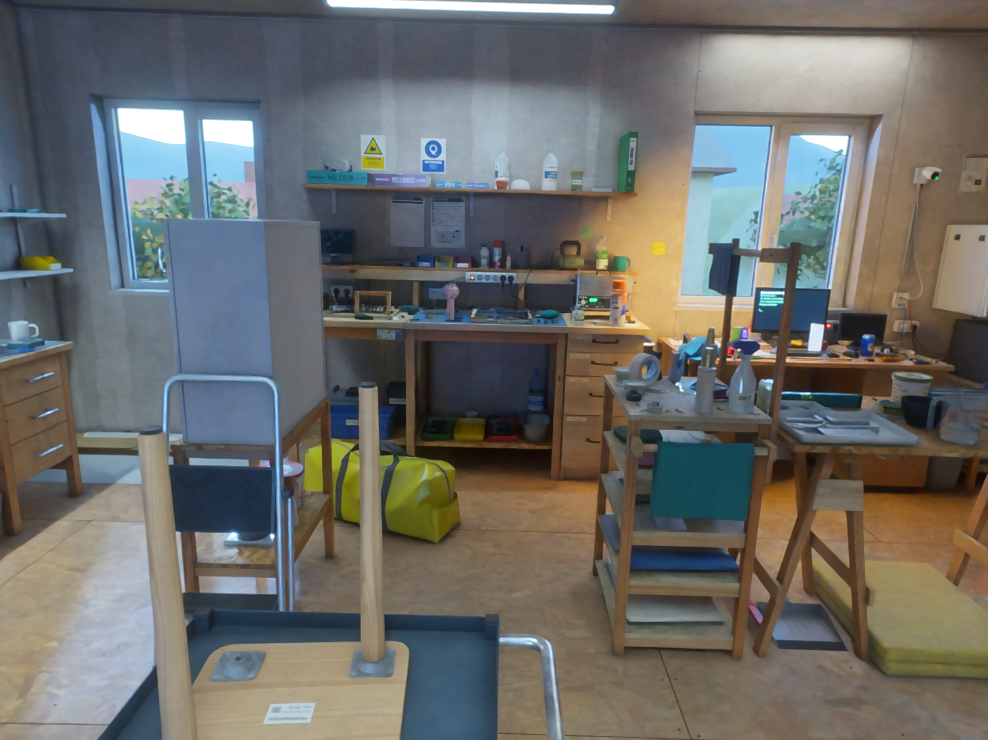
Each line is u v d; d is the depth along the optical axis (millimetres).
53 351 3100
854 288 4062
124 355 4179
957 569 2592
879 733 1919
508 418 4181
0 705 1943
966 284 3772
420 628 1081
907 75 3767
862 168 3999
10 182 3705
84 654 2167
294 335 2240
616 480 2540
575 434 3634
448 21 3718
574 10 3312
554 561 2823
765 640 2221
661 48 3740
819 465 2095
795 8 3396
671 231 3972
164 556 693
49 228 4002
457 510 3075
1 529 2994
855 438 1977
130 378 4214
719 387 2392
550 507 3356
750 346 2034
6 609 2402
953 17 3504
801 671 2172
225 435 2071
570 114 3825
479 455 4073
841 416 2237
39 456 3022
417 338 3535
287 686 921
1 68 3627
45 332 4010
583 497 3490
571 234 3981
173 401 4247
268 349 2006
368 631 943
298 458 3721
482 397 4222
